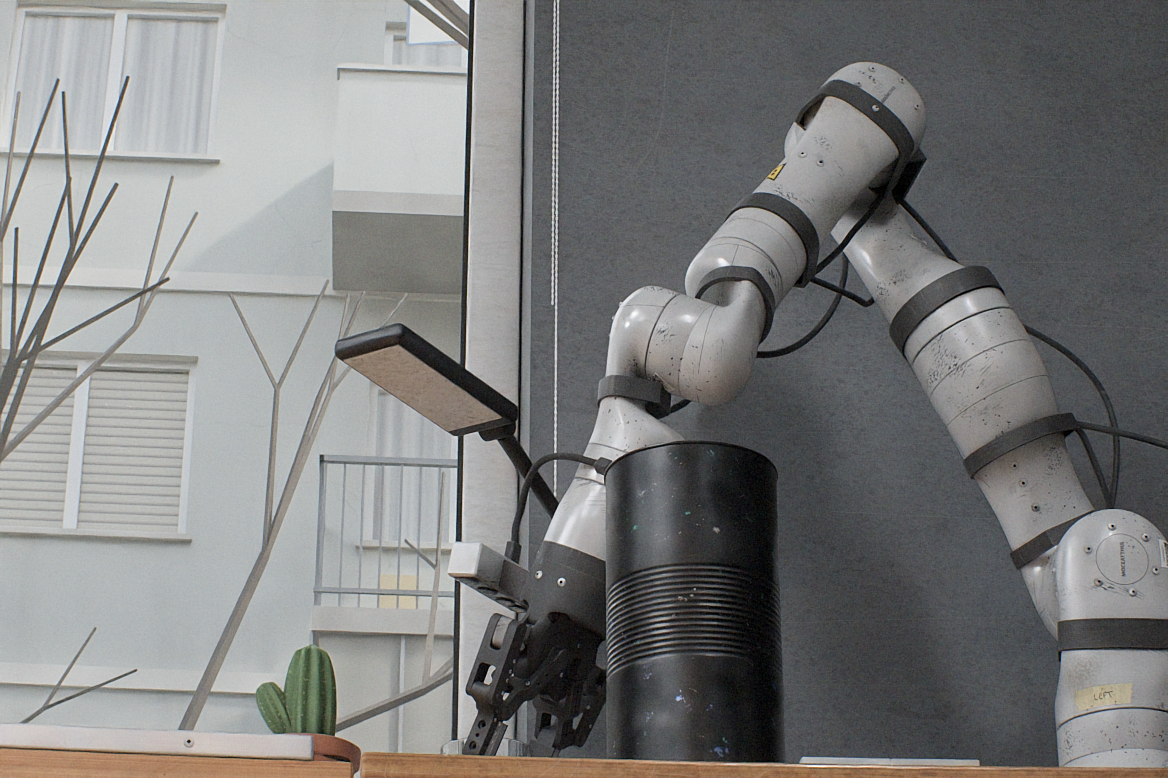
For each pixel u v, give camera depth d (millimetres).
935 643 2109
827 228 1894
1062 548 1821
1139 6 2420
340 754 2043
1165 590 1802
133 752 1288
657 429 1752
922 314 1915
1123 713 1756
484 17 2507
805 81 2345
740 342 1759
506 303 2368
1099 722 1760
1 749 1281
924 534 2152
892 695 2085
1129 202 2319
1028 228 2296
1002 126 2343
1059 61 2382
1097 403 2223
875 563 2137
